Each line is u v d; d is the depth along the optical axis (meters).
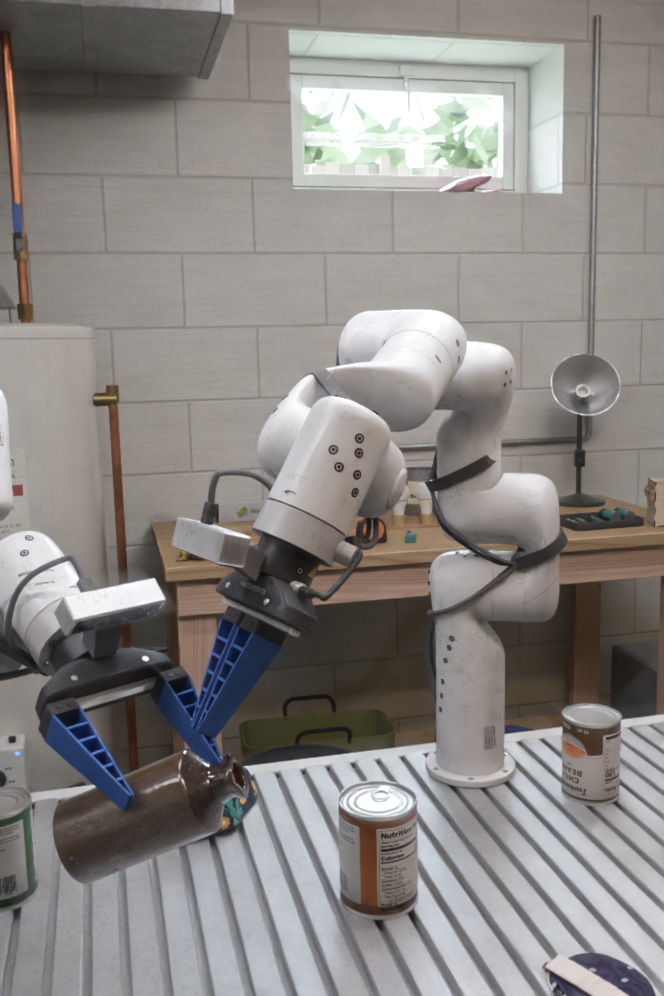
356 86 2.933
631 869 1.091
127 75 2.551
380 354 1.009
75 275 2.595
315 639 2.909
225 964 0.938
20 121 2.507
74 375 2.148
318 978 0.914
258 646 0.774
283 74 2.643
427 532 2.488
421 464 2.904
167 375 2.691
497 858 1.121
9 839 1.027
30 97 2.505
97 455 2.267
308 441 0.797
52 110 2.521
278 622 0.767
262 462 0.892
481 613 1.282
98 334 2.632
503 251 2.865
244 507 2.715
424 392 0.982
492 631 1.327
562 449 3.005
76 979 0.921
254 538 2.452
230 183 2.653
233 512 2.702
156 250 2.634
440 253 2.821
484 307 2.877
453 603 1.279
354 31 2.670
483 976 0.930
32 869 1.058
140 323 2.653
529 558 1.242
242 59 2.612
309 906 1.033
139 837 0.751
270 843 1.166
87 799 0.775
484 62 2.976
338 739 2.528
